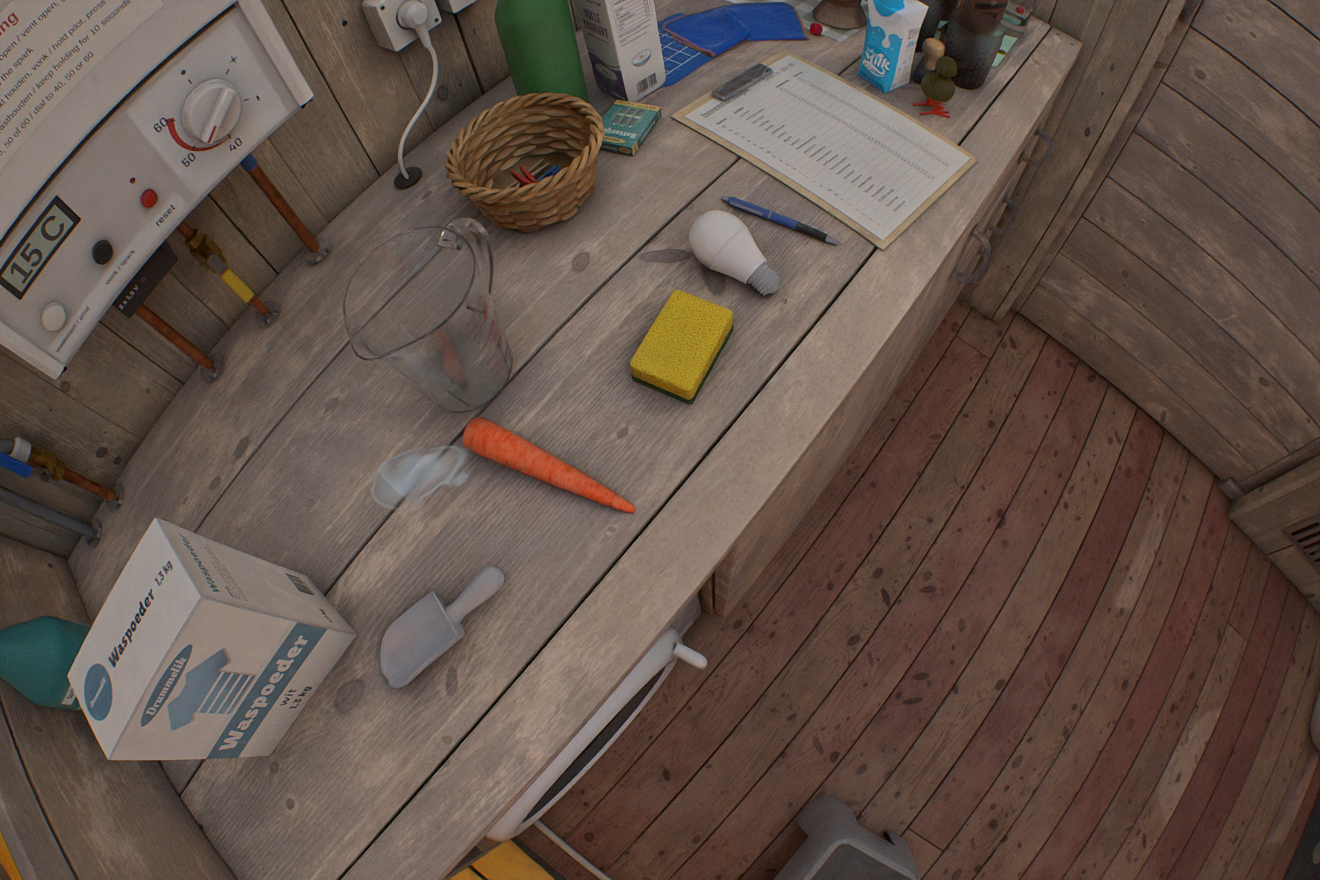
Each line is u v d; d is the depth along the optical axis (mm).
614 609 507
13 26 155
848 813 1128
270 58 346
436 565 529
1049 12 783
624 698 740
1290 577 1203
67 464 520
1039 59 752
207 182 372
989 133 682
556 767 681
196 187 366
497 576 495
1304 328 837
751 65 746
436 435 575
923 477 1447
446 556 532
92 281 324
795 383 568
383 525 547
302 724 480
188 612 311
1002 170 657
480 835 449
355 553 540
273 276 683
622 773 1256
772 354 579
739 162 674
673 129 702
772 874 1146
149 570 323
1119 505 1371
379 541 541
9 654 285
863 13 766
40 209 252
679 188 664
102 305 343
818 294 600
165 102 297
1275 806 976
